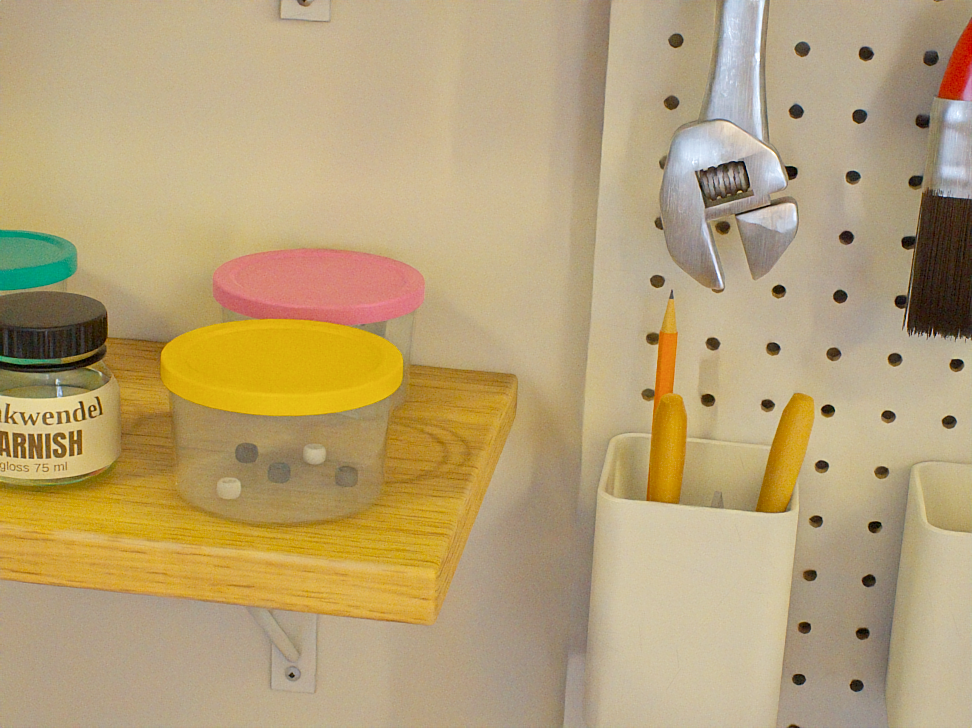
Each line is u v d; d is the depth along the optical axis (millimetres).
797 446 781
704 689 803
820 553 863
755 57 765
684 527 782
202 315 899
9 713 979
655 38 805
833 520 858
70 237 897
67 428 718
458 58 846
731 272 831
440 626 930
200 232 887
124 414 810
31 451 717
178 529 702
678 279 835
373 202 871
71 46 870
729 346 841
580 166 853
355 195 871
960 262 770
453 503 737
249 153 873
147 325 905
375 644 938
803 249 823
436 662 936
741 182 777
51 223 896
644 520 784
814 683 883
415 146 861
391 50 849
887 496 851
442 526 716
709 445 852
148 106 873
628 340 846
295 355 730
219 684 957
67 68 873
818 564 865
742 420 850
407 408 833
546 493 901
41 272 823
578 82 842
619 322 844
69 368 717
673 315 817
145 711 967
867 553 860
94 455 729
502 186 860
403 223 872
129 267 897
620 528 787
